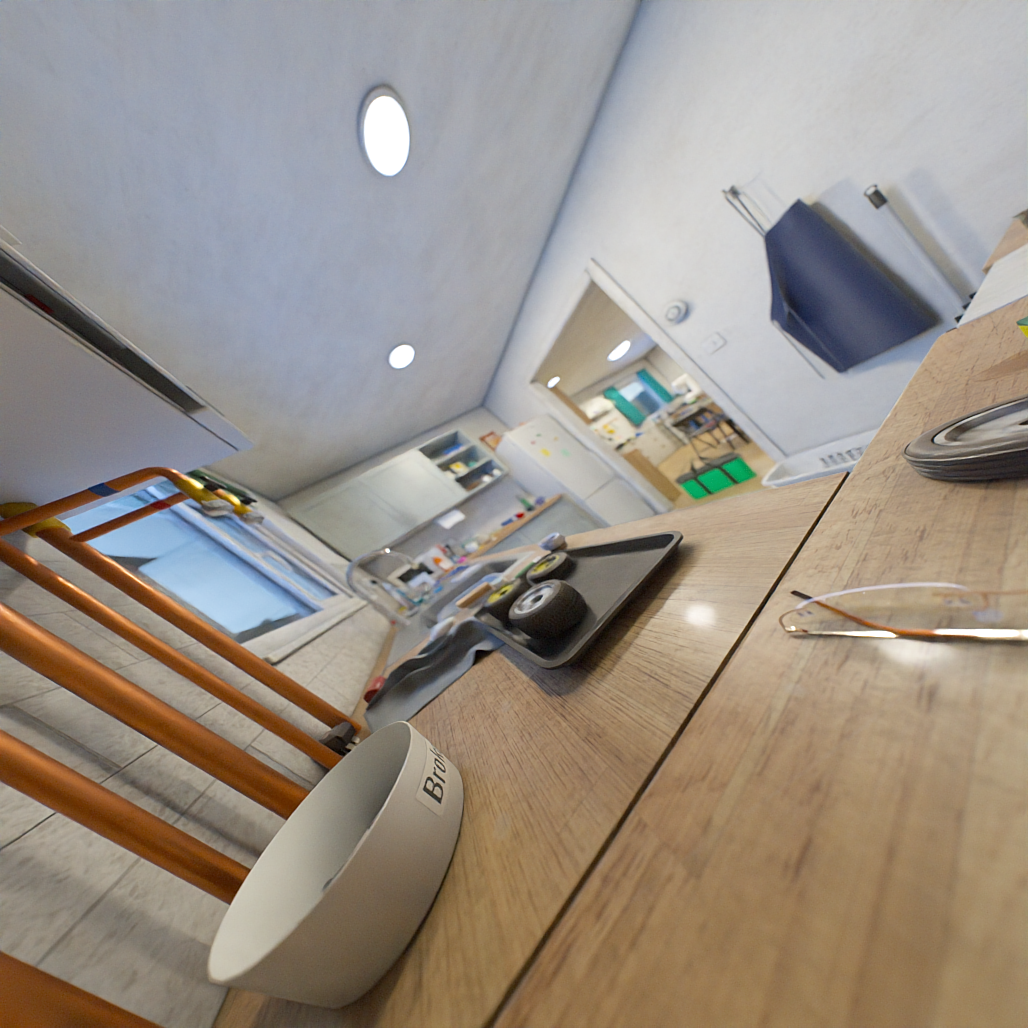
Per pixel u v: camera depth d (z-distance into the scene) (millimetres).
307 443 1885
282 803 229
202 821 210
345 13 629
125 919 152
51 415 265
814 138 917
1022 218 631
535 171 1192
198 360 1062
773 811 94
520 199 1263
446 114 872
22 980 105
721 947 78
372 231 1030
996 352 261
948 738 86
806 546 190
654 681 167
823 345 1187
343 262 1062
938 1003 58
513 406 2824
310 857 175
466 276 1458
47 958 130
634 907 94
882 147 867
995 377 229
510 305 1881
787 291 1167
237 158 713
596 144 1197
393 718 344
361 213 964
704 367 1594
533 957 99
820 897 76
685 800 110
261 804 227
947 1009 57
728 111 968
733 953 76
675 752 127
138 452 348
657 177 1169
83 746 202
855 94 832
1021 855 65
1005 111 743
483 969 102
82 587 321
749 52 874
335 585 1451
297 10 594
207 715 286
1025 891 62
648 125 1085
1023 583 107
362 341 1428
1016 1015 53
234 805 233
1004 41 691
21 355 221
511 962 100
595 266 1521
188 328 958
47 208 622
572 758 155
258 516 384
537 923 105
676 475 3734
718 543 257
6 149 545
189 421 352
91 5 485
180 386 312
